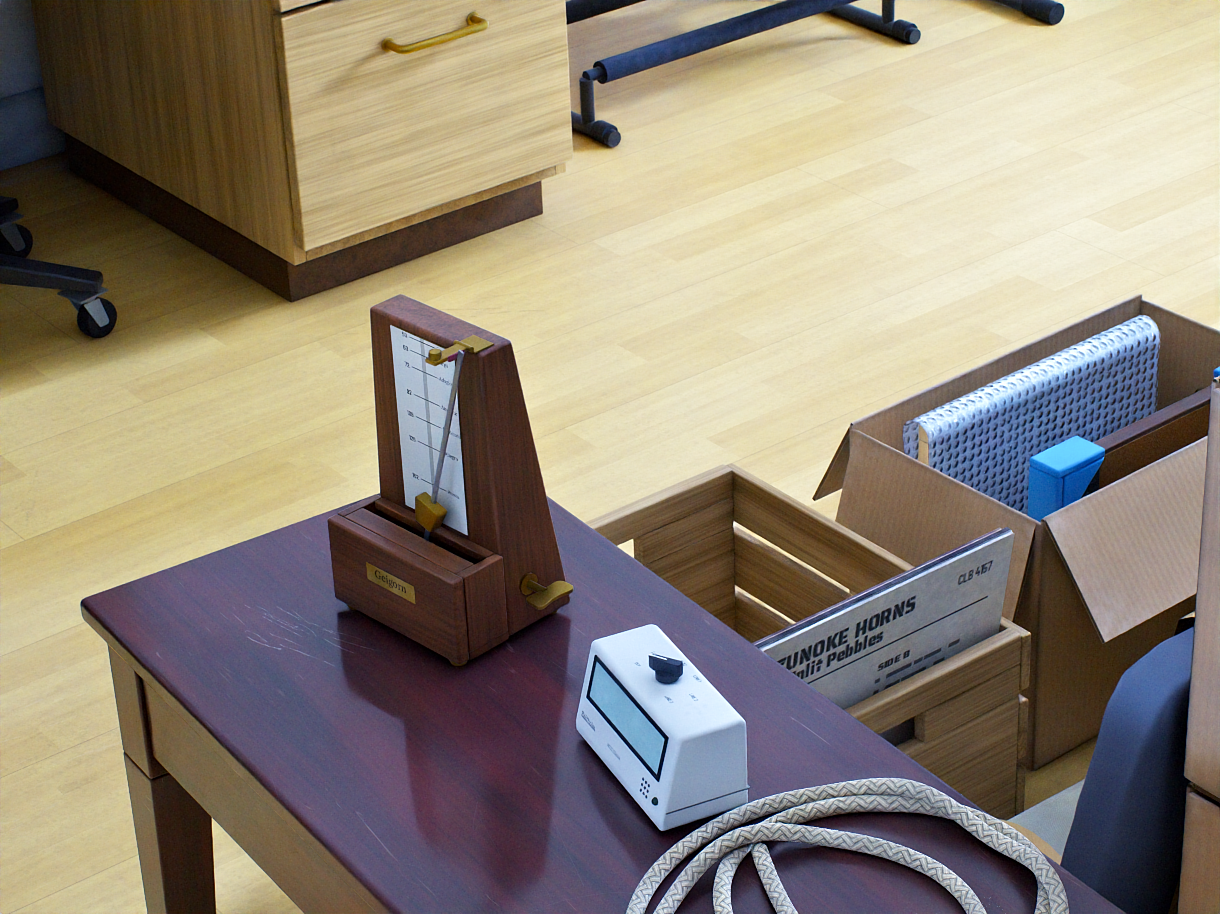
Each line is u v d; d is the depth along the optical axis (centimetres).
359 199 349.5
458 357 183.5
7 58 393.7
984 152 390.0
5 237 367.8
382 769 182.1
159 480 317.6
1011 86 410.8
